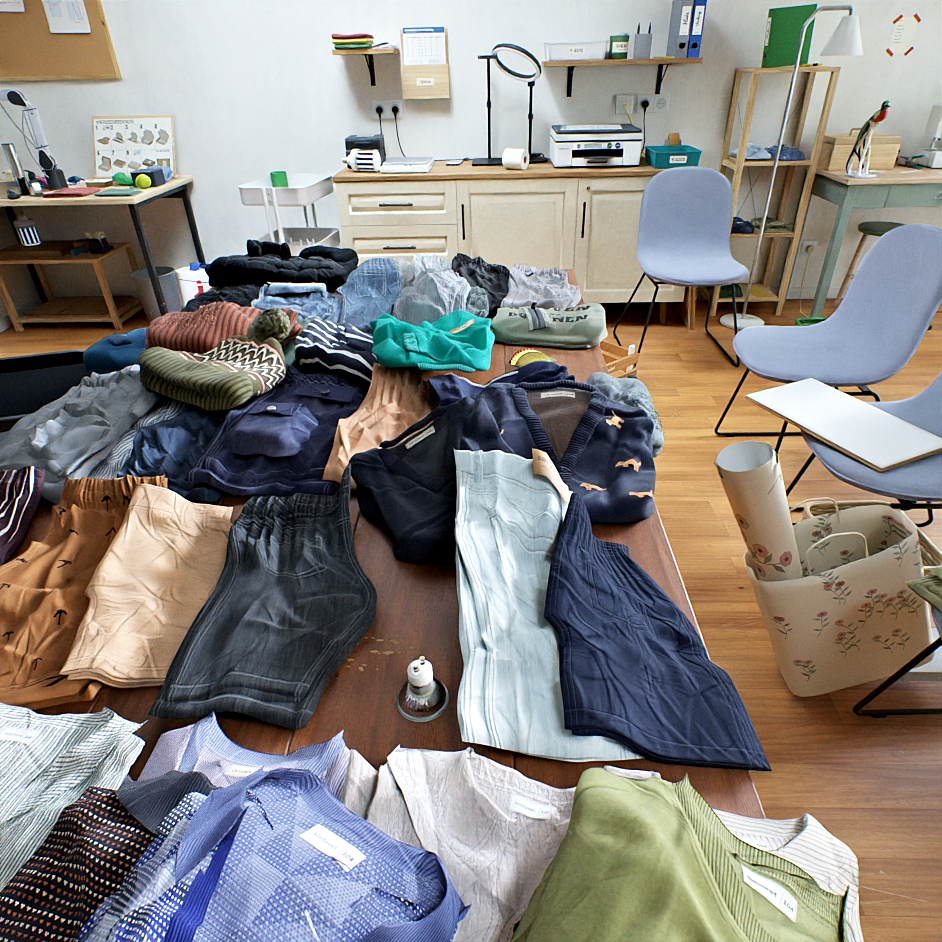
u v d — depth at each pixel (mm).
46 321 3666
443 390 1033
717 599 1769
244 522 793
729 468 1262
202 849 382
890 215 3628
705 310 3753
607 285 3395
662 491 2211
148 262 3232
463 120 3428
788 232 3422
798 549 1413
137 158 3435
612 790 417
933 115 3203
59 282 3972
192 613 697
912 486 1400
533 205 3185
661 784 433
